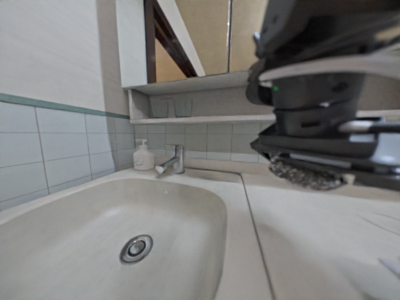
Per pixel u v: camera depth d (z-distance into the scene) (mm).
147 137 554
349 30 88
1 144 240
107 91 440
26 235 212
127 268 211
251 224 187
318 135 99
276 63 119
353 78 74
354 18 75
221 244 200
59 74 316
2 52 237
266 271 127
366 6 69
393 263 99
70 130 343
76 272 204
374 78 304
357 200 257
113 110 466
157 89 430
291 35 76
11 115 250
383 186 83
